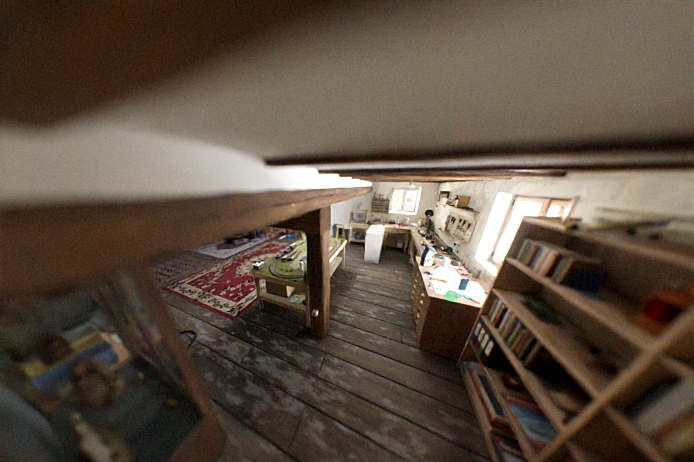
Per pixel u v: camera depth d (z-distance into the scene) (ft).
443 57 0.471
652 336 1.911
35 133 0.840
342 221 18.370
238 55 0.332
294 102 0.743
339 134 1.209
